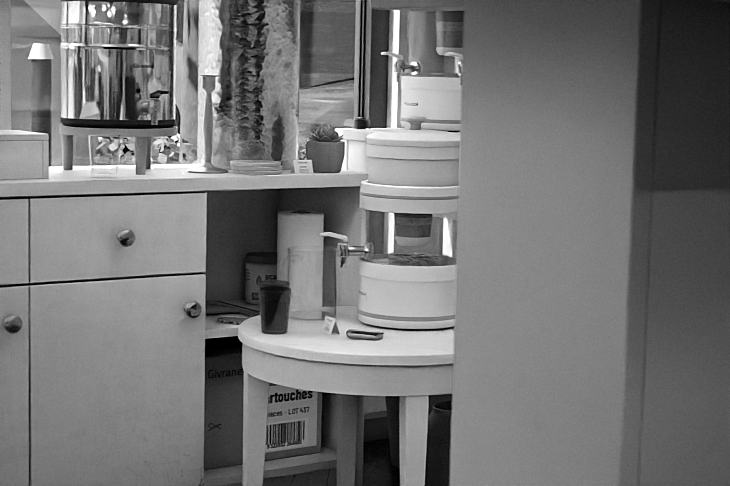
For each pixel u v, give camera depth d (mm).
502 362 1148
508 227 1134
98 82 3007
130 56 3006
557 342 1096
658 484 1071
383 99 3766
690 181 1056
